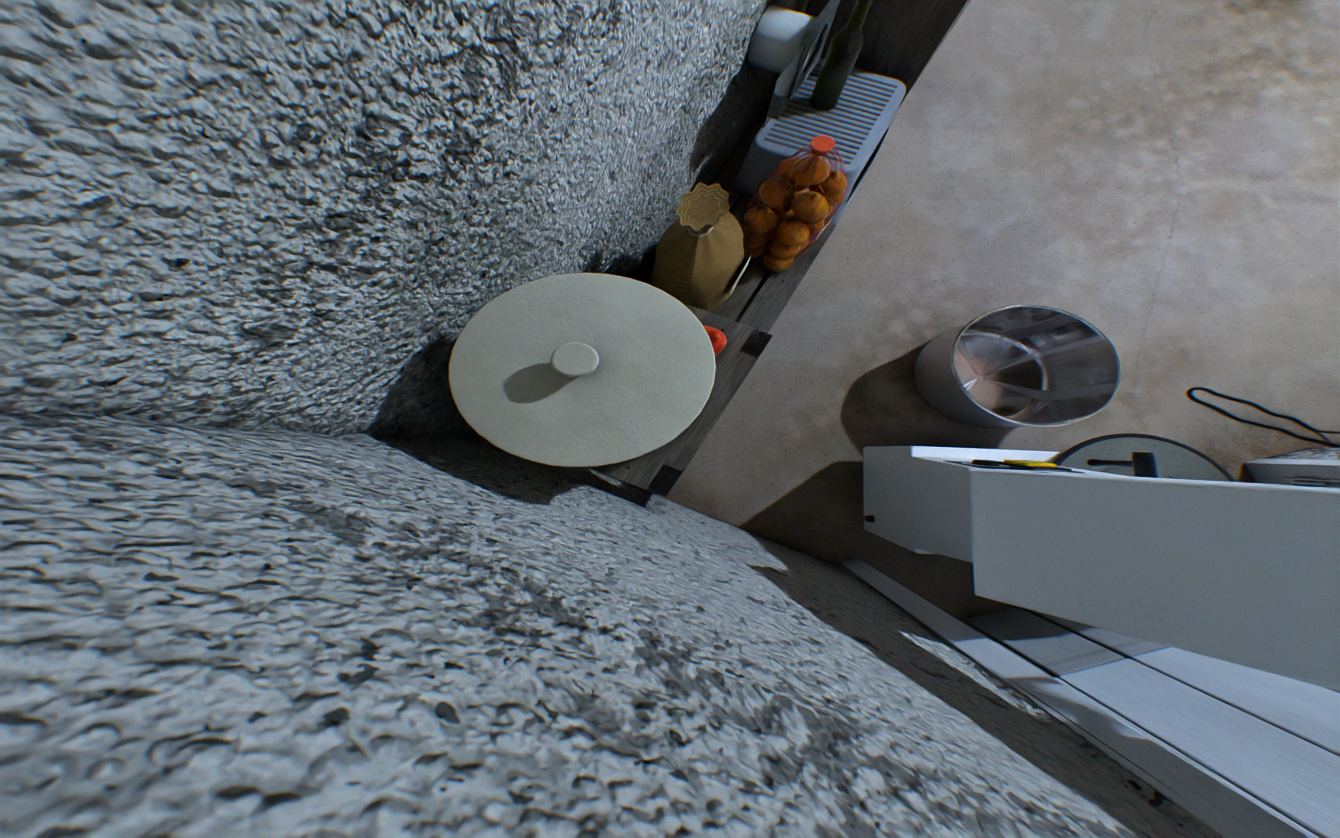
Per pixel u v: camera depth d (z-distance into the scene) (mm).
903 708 334
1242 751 534
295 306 375
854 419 1093
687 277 844
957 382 919
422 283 484
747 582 538
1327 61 1298
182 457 289
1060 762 345
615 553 445
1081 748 394
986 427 1052
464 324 599
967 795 243
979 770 276
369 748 139
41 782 100
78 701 120
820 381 1113
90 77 216
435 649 200
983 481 480
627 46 551
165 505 233
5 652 125
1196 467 780
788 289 1083
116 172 242
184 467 280
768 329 1062
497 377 493
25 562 160
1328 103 1269
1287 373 1110
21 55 196
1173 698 636
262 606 185
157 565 185
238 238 313
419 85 362
